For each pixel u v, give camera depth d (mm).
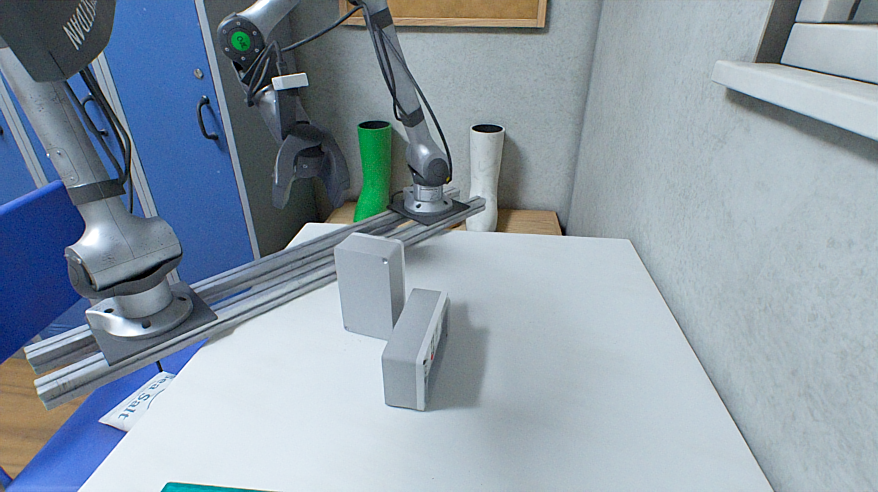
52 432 1347
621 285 771
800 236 433
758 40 519
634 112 944
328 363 599
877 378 342
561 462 472
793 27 504
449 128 1502
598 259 849
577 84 1396
